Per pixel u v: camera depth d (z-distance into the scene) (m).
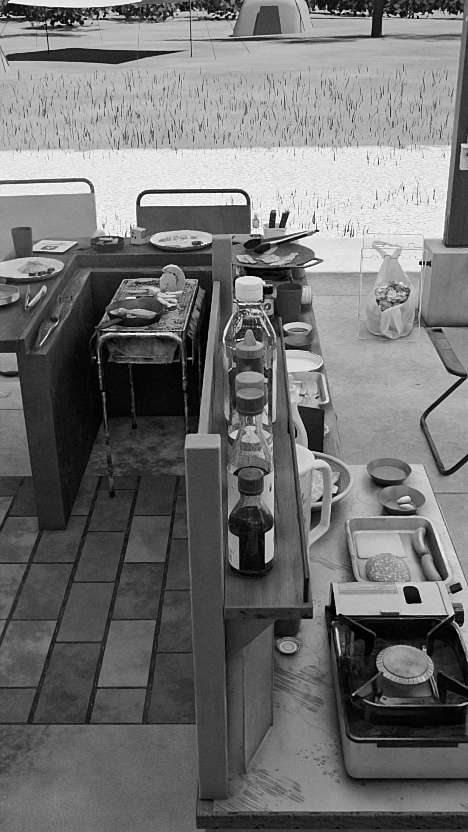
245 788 1.120
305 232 3.270
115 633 2.606
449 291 4.795
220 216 4.158
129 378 3.704
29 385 2.862
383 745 1.093
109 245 3.661
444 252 4.708
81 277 3.559
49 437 2.944
